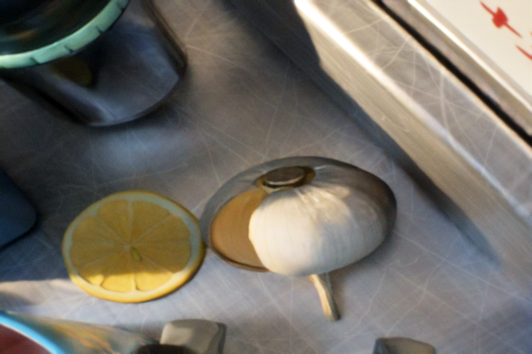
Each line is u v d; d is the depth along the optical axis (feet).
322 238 0.955
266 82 1.206
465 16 0.576
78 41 0.910
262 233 0.963
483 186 0.810
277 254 0.962
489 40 0.574
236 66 1.218
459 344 1.076
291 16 0.945
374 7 0.863
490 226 0.929
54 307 1.156
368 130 1.125
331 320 1.078
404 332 1.089
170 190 1.180
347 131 1.172
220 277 1.139
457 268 1.103
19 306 1.162
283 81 1.203
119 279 1.145
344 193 0.982
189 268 1.137
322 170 1.029
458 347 1.075
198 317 1.128
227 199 1.013
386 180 1.147
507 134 0.810
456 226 1.118
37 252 1.180
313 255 0.962
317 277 1.077
